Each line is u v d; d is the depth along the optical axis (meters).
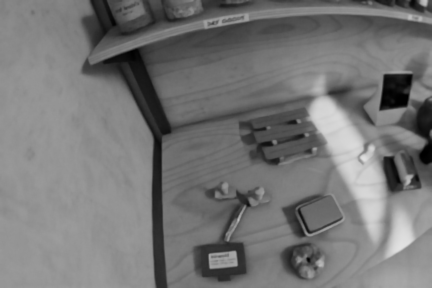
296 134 0.675
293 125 0.703
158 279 0.535
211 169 0.691
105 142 0.474
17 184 0.194
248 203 0.589
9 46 0.192
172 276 0.483
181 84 0.709
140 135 0.732
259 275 0.450
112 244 0.383
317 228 0.468
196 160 0.726
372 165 0.569
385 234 0.420
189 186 0.663
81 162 0.360
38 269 0.178
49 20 0.288
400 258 0.920
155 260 0.565
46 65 0.286
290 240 0.493
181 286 0.461
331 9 0.339
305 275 0.408
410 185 0.432
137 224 0.530
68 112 0.345
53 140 0.290
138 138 0.706
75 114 0.368
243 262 0.467
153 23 0.391
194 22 0.347
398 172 0.469
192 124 0.847
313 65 0.712
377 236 0.426
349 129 0.684
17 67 0.214
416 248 0.905
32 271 0.167
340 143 0.655
